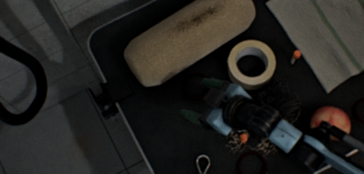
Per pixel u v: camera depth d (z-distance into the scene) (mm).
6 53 1322
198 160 1305
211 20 1275
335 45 1372
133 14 1423
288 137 989
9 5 1287
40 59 1623
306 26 1396
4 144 1968
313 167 977
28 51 1541
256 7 1419
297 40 1385
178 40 1263
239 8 1288
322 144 990
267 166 1290
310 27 1394
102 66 1384
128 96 1360
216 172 1301
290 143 988
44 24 1452
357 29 1389
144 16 1420
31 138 1972
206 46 1293
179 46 1265
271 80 1362
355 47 1377
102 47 1399
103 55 1393
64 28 926
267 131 997
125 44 1400
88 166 1938
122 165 1936
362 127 1322
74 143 1962
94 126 1979
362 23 1392
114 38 1405
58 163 1944
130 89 1359
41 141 1968
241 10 1290
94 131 1973
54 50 1617
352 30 1390
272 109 1006
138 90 1364
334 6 1406
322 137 988
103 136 1967
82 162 1942
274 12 1408
